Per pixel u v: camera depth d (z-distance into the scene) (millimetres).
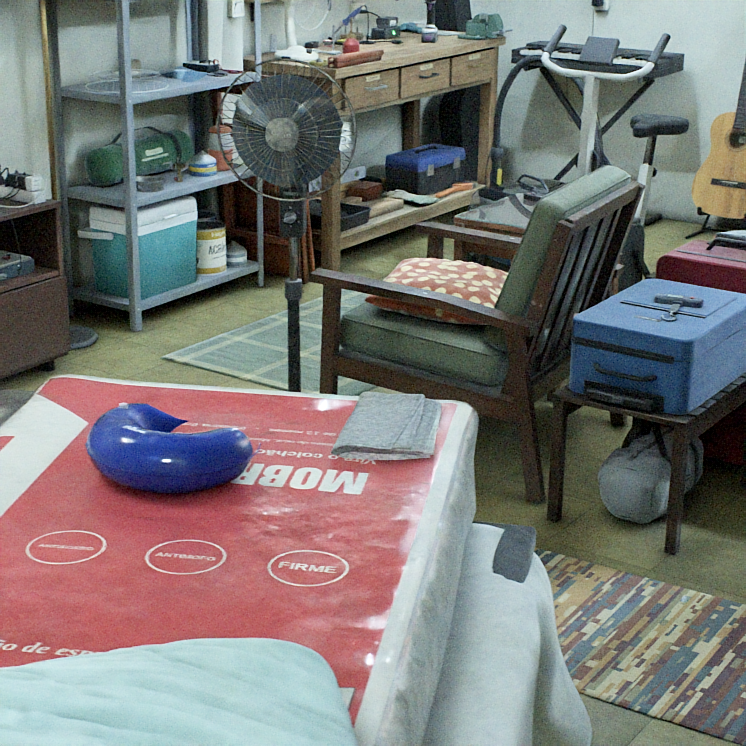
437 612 2360
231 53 6380
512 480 4504
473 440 3011
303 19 6862
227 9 6303
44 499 2619
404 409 2959
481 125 7433
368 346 4531
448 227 5031
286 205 4124
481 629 2676
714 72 7278
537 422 4951
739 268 4383
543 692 2906
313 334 5781
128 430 2646
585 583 3882
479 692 2475
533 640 2674
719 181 7159
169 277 5945
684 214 7559
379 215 6874
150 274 5848
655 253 6973
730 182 7127
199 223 6220
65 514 2569
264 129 3960
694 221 7540
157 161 6009
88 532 2502
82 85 5757
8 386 5214
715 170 7173
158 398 3088
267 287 6383
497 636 2647
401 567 2374
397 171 7252
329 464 2782
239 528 2521
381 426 2881
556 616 3716
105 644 2158
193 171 6039
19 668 1831
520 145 7974
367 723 1960
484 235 4958
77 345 5596
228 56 6368
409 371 4474
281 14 6725
